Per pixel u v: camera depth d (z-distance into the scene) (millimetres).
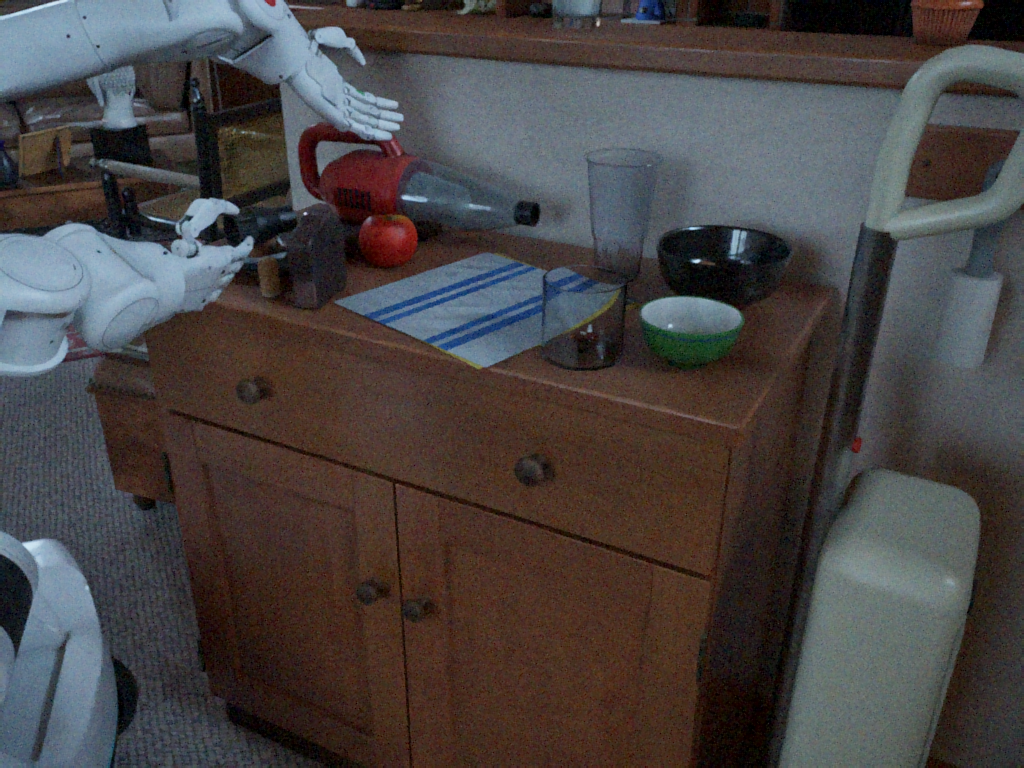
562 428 948
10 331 750
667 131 1189
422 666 1207
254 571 1304
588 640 1049
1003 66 732
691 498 907
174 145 4430
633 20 4039
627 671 1047
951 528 908
